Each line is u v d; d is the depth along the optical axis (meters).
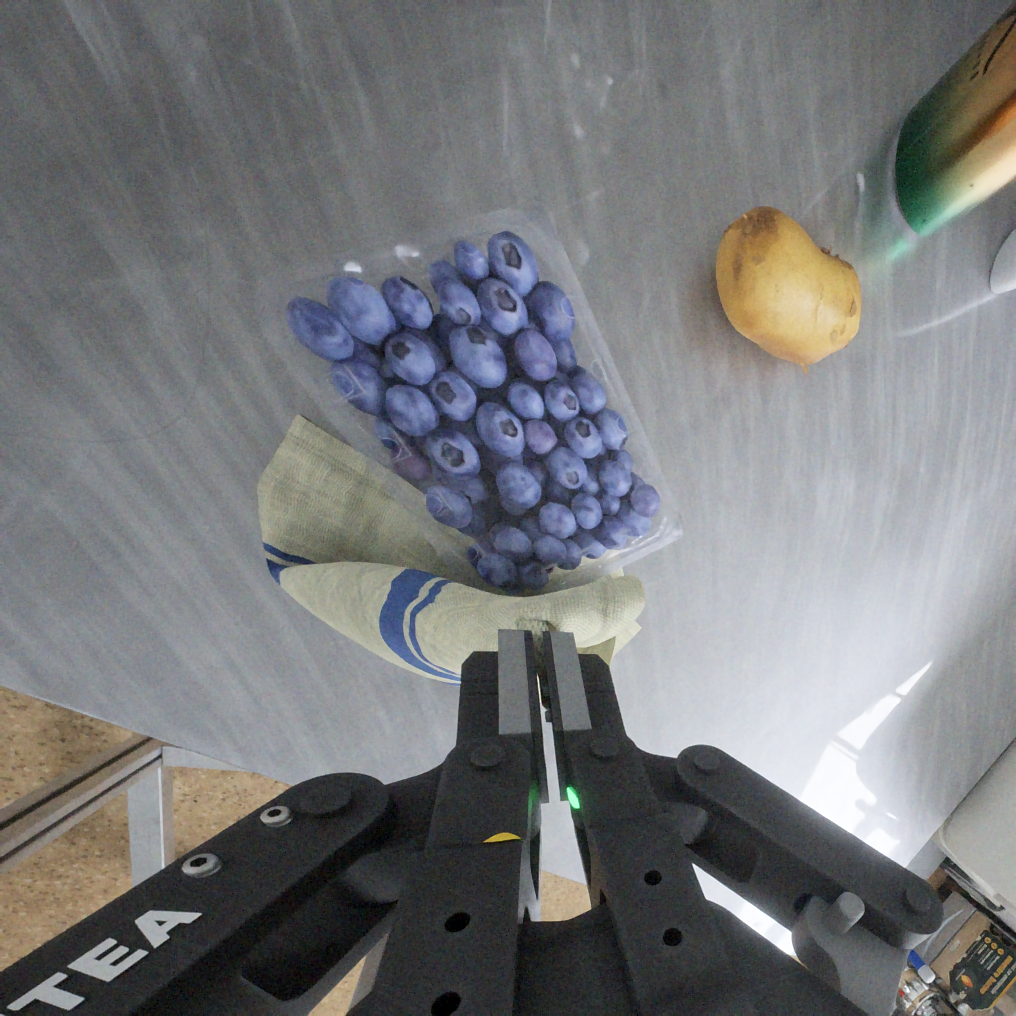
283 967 0.060
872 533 0.376
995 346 0.360
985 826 0.640
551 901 1.366
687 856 0.065
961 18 0.258
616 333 0.241
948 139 0.240
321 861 0.054
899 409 0.341
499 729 0.077
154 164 0.159
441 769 0.073
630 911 0.056
